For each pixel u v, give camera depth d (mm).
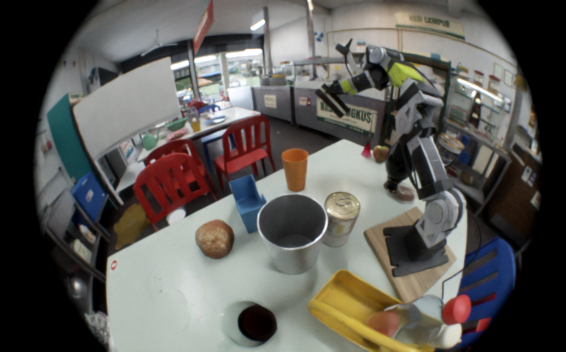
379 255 260
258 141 1138
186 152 1639
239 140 1003
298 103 2700
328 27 3089
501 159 550
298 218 306
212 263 282
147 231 1090
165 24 1775
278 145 2461
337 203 282
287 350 133
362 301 194
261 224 241
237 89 4382
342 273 225
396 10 1486
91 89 1018
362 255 282
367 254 281
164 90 1310
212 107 1957
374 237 299
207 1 1598
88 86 854
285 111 3110
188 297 203
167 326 129
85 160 772
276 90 3028
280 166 1954
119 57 1779
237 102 4906
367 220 359
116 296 122
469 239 664
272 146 2446
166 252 287
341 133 2241
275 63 5615
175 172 650
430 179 201
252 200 445
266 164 2014
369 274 241
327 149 688
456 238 229
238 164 1228
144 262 244
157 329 112
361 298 200
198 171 732
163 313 152
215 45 4333
